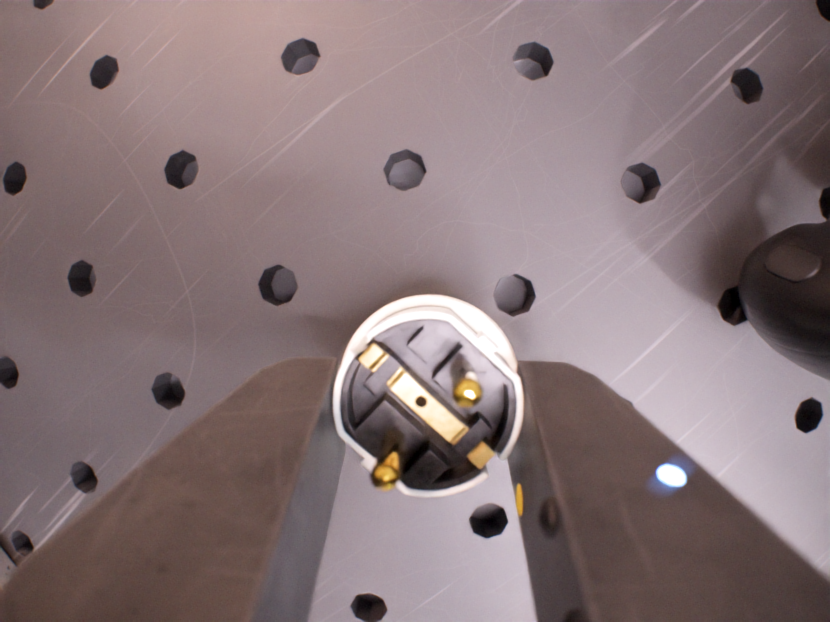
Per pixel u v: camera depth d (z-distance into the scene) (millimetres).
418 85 142
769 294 107
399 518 151
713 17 136
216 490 65
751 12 135
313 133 145
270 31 143
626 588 51
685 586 50
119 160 148
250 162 146
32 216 151
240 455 72
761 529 57
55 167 149
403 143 143
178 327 150
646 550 55
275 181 146
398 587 153
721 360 143
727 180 139
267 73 144
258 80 144
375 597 166
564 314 144
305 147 145
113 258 150
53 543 54
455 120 142
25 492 158
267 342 149
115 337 152
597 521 60
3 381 158
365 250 146
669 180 140
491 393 91
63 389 154
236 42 144
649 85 139
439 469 92
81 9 145
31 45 147
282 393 88
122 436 154
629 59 138
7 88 149
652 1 137
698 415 144
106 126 148
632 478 67
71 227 150
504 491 149
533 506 79
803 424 149
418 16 141
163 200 148
